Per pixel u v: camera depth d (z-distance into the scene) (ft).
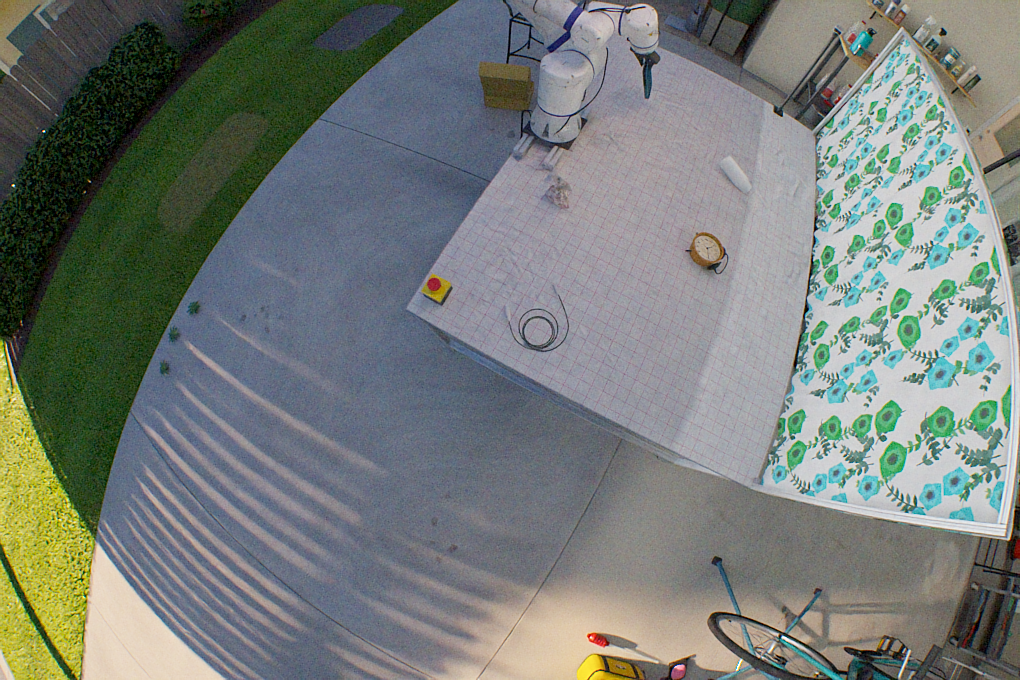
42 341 5.663
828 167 3.866
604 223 3.764
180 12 8.244
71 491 4.461
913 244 1.984
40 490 4.180
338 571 4.734
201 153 7.368
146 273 6.318
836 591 4.272
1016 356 0.709
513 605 4.645
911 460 1.375
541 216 3.781
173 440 5.239
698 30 9.032
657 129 4.221
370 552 4.870
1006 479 0.556
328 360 5.811
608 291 3.533
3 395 4.894
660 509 5.099
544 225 3.748
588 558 4.883
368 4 9.392
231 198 6.898
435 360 5.833
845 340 2.612
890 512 1.284
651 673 4.126
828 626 4.005
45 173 5.182
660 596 4.628
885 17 3.786
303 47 8.701
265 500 5.037
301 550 4.807
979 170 1.113
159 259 6.412
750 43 8.310
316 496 5.115
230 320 6.011
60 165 5.765
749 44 8.422
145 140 7.920
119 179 7.445
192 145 7.539
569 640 4.426
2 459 4.116
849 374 2.393
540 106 3.591
